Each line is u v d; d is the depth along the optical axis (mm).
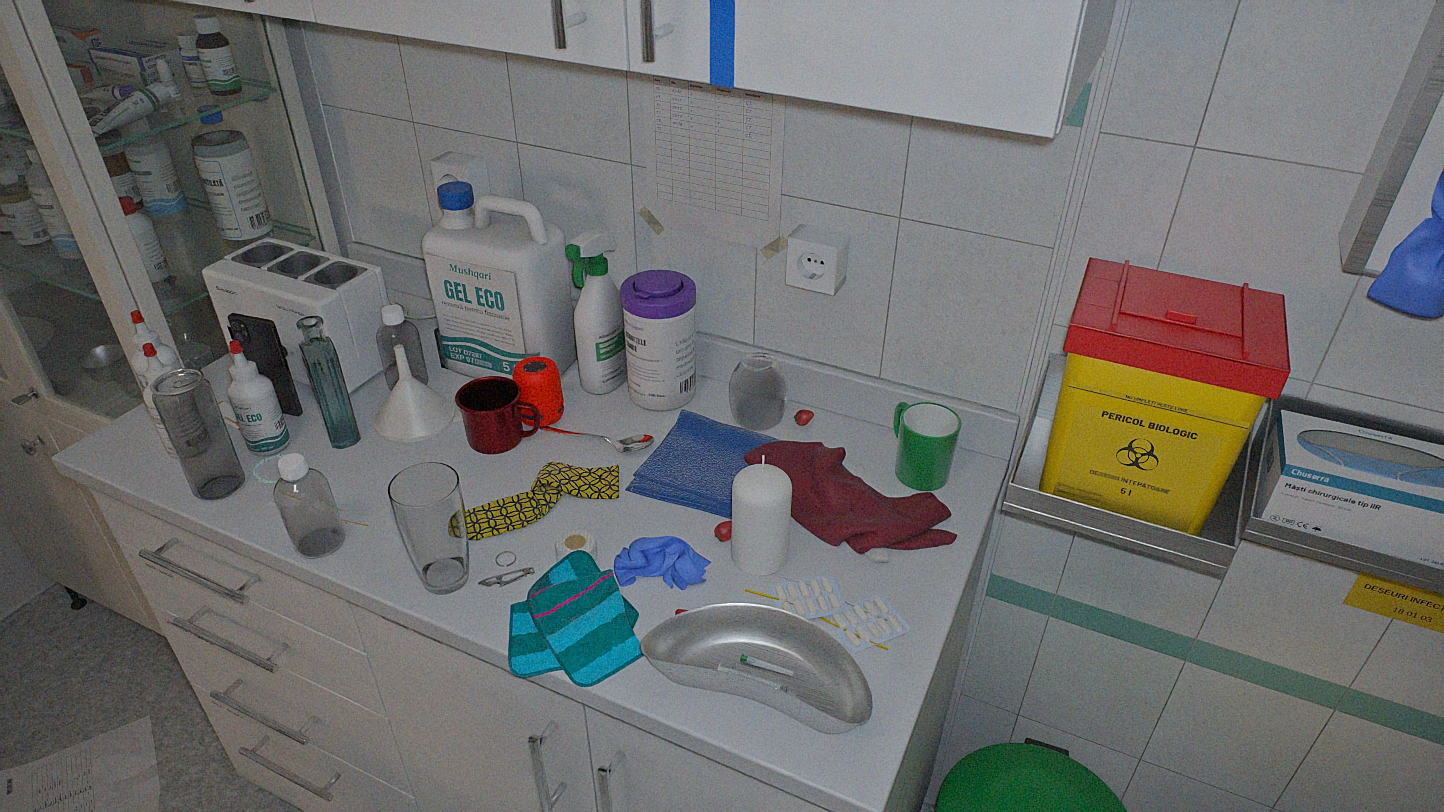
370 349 1411
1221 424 958
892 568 1129
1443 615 1156
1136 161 1034
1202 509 1026
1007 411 1285
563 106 1326
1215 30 936
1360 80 905
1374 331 1020
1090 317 972
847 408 1372
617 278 1453
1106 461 1040
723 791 1017
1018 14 710
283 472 1062
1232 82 953
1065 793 1388
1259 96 949
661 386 1355
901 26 752
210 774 1868
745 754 918
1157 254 1078
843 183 1202
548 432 1338
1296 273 1023
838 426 1362
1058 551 1363
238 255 1413
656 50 858
